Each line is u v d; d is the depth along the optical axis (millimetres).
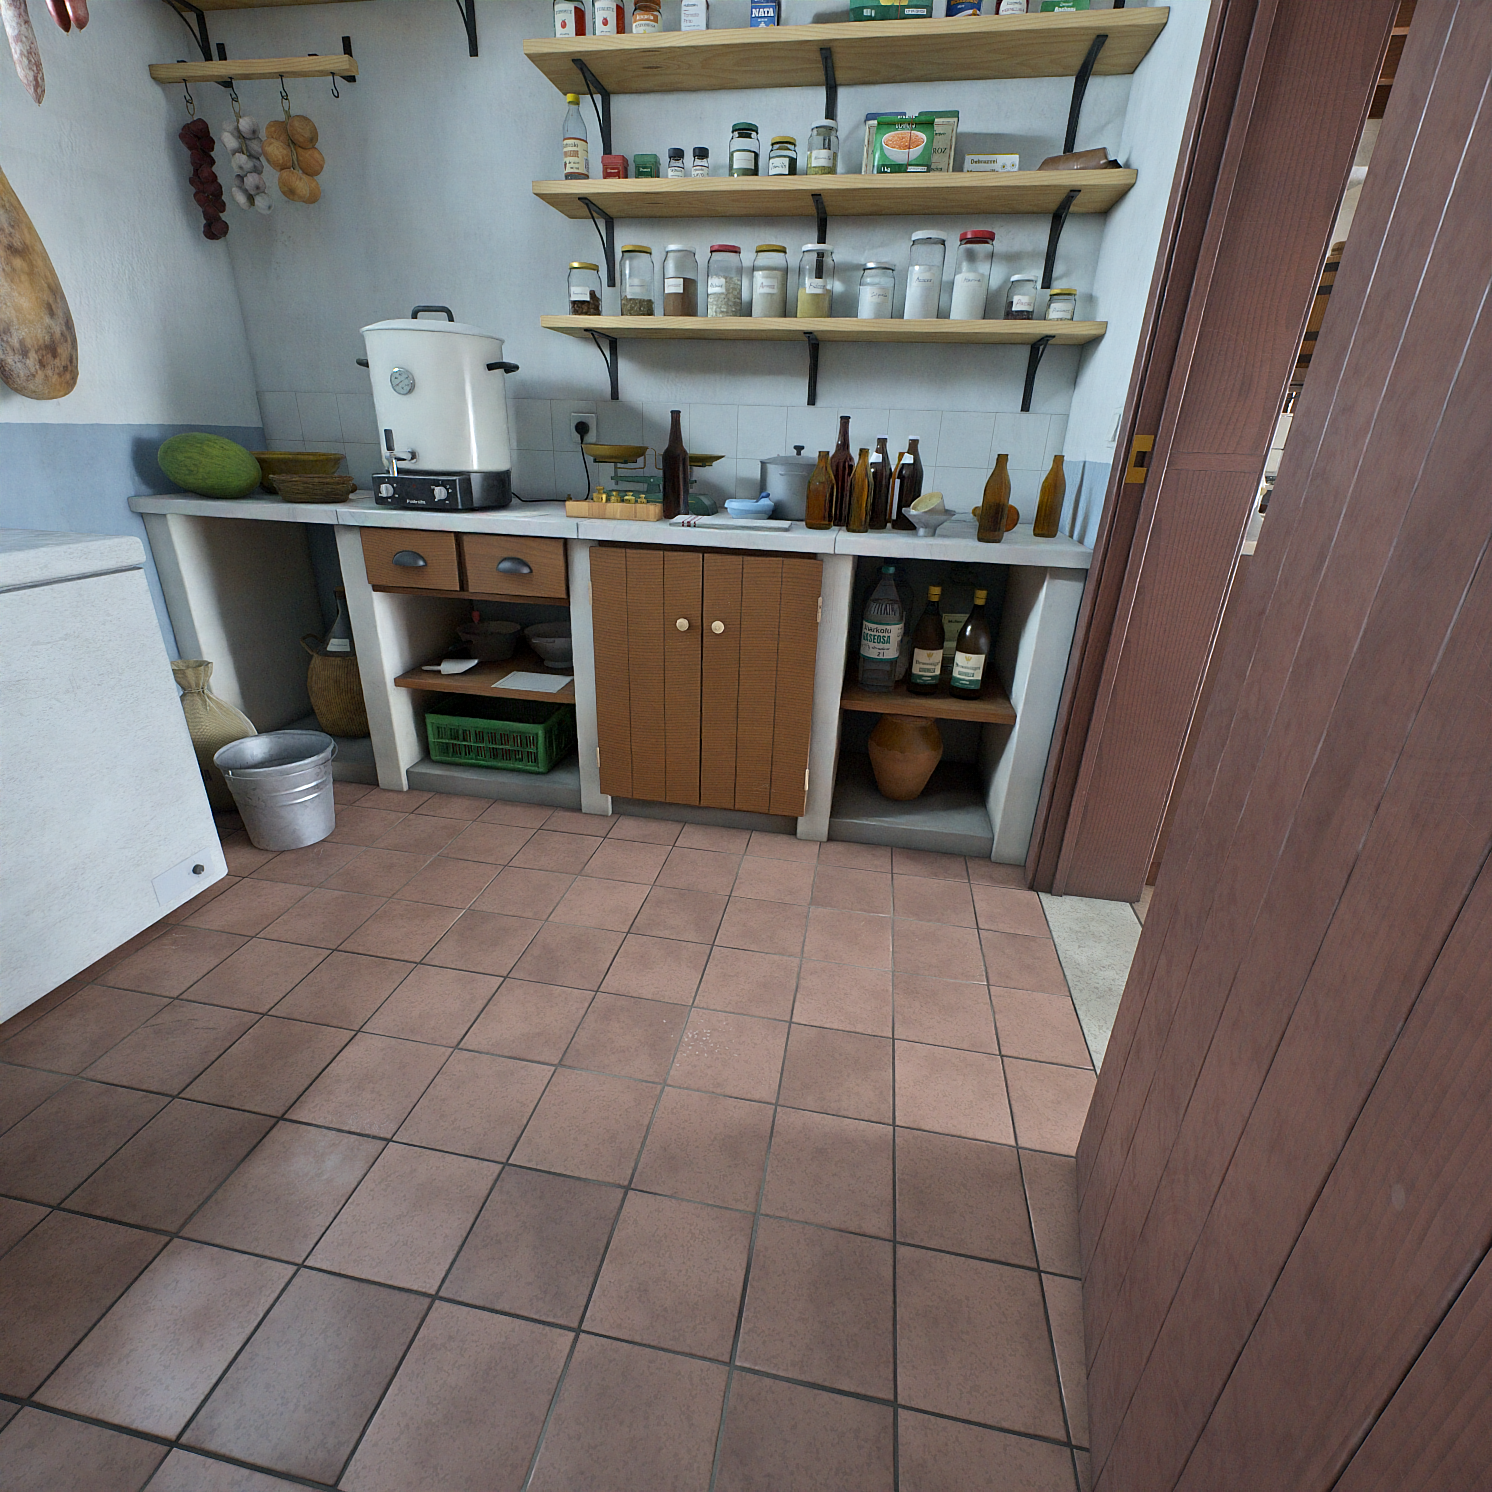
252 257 2345
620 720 2104
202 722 2109
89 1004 1480
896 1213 1136
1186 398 1484
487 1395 906
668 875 1974
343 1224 1092
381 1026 1451
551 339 2276
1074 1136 1271
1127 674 1706
